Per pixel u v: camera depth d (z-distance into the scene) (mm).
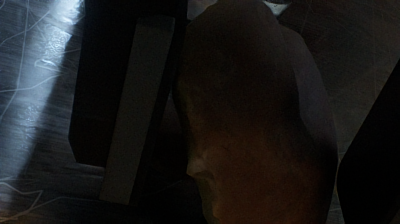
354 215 107
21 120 121
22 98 125
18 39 136
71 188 115
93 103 87
